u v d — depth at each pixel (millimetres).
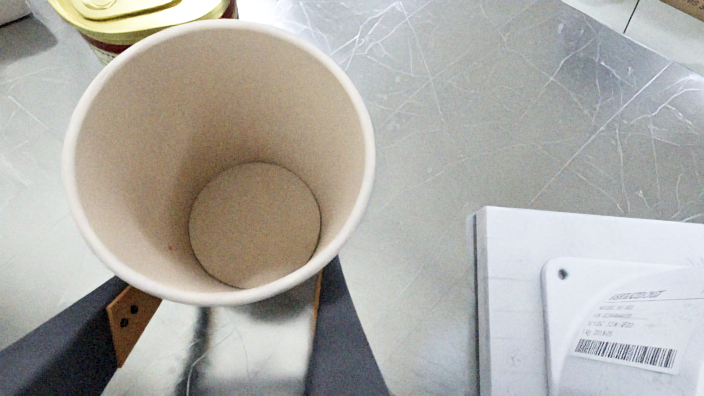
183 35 133
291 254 205
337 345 109
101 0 148
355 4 253
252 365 197
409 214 223
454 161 234
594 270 208
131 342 140
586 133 246
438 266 218
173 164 177
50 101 221
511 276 208
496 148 238
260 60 147
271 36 136
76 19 146
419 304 212
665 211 238
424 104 241
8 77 222
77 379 115
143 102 144
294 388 197
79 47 230
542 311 205
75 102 222
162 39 131
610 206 235
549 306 201
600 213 234
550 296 202
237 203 209
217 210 207
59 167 212
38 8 233
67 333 114
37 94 221
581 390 175
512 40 257
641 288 184
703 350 131
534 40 259
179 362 195
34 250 201
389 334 207
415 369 204
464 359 207
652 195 239
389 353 204
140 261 128
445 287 215
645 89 257
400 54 248
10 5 222
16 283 197
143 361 194
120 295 135
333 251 119
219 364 196
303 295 208
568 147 242
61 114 219
